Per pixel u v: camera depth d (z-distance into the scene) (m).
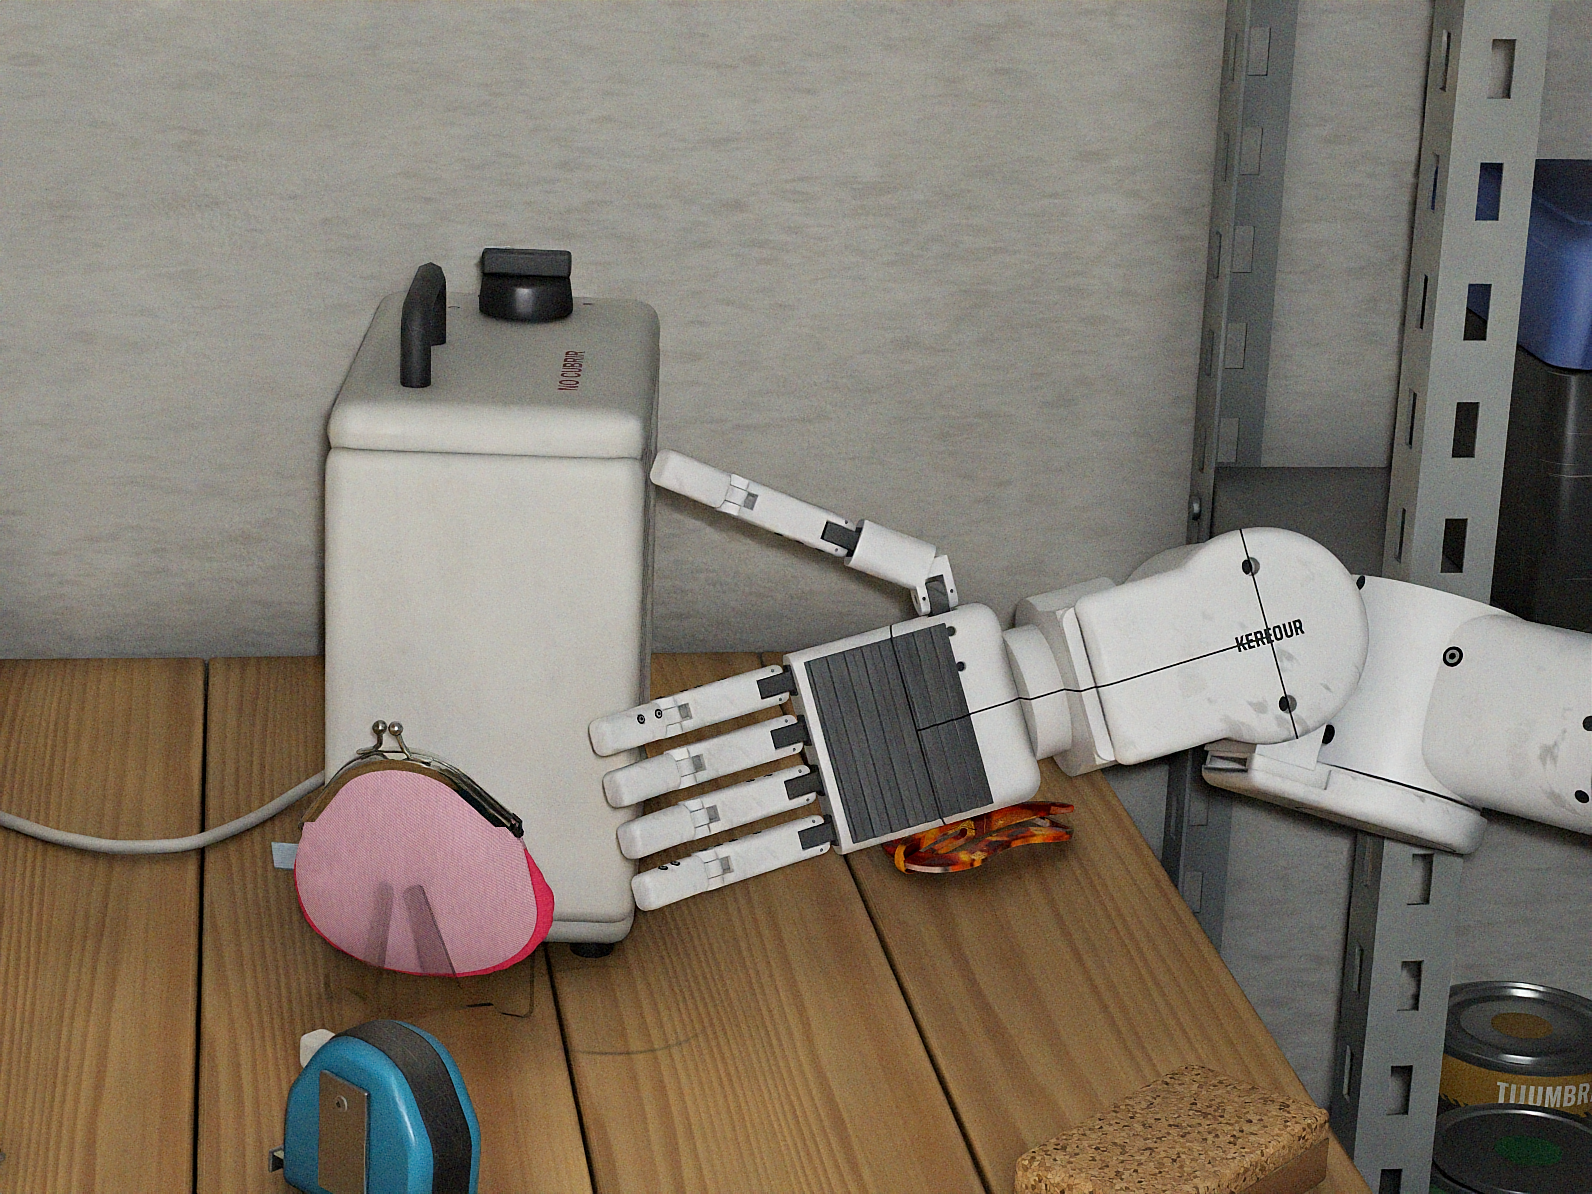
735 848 1.363
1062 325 1.828
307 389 1.779
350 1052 1.214
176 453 1.779
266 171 1.743
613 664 1.406
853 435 1.829
